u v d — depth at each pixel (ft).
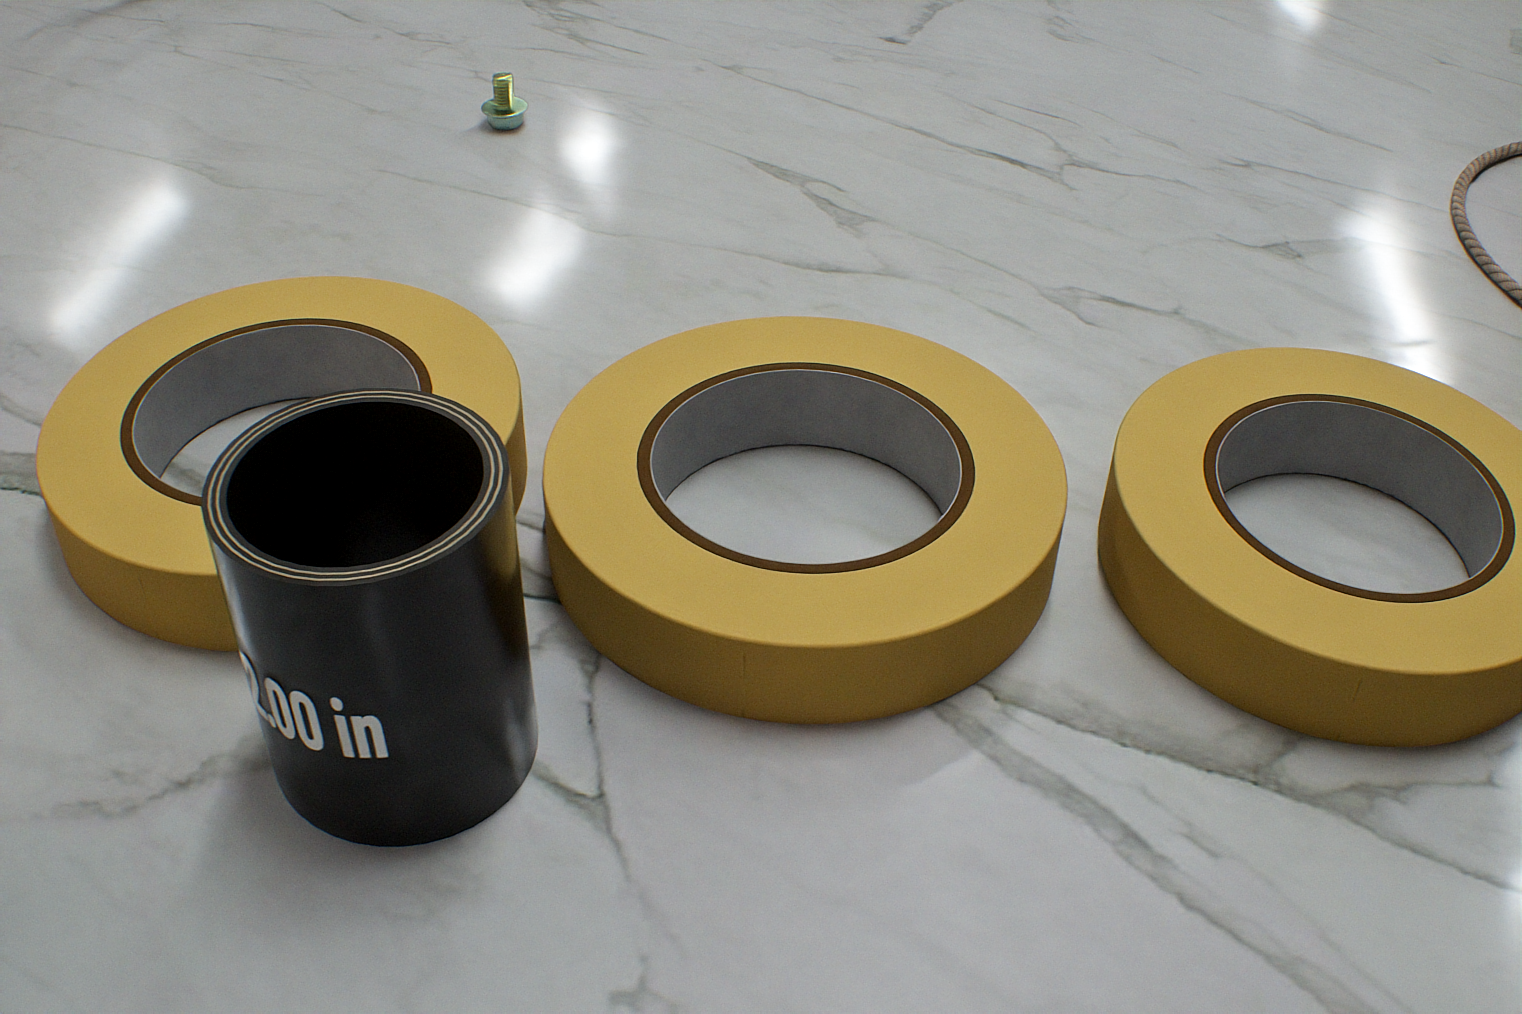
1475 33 2.306
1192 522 1.240
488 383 1.350
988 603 1.163
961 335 1.579
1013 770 1.150
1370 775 1.151
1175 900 1.062
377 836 1.067
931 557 1.199
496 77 1.857
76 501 1.215
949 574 1.185
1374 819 1.118
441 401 1.051
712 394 1.361
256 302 1.440
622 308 1.597
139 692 1.174
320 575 0.919
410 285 1.621
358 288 1.461
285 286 1.462
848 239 1.714
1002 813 1.119
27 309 1.578
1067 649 1.247
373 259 1.659
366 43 2.093
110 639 1.216
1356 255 1.741
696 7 2.202
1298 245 1.750
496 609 1.005
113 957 0.990
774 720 1.176
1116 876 1.077
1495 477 1.299
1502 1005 0.991
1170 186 1.841
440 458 1.069
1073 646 1.250
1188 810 1.124
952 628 1.150
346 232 1.701
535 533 1.332
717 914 1.045
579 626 1.241
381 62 2.044
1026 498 1.256
